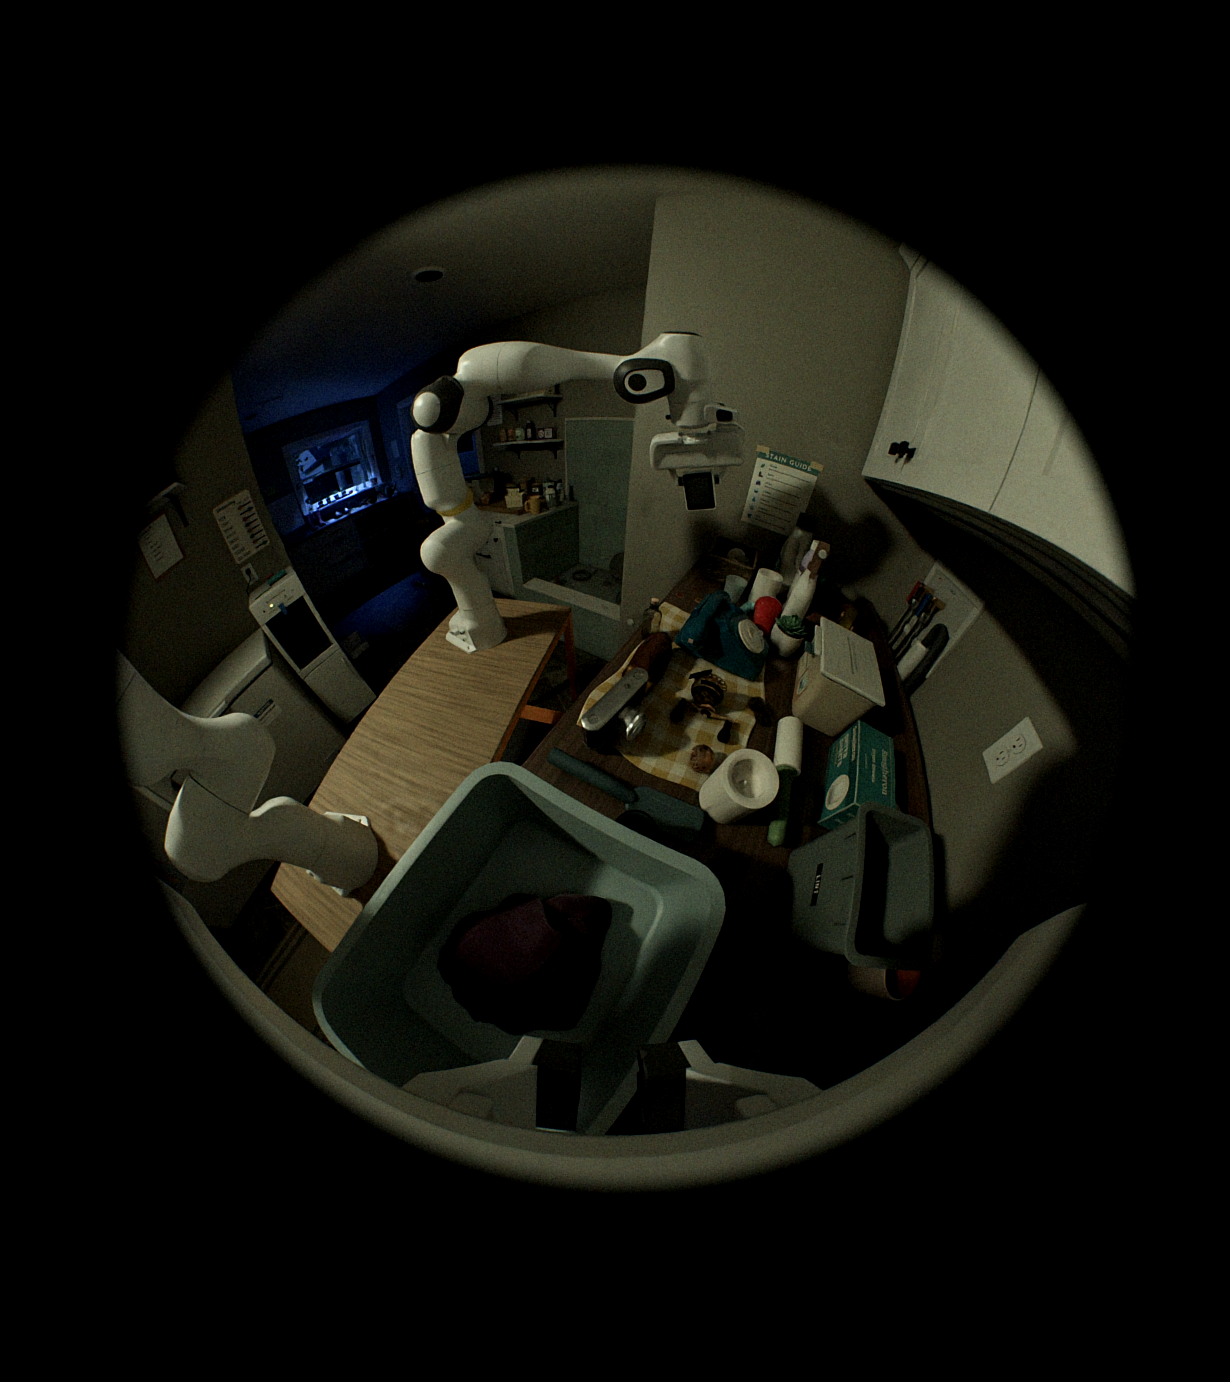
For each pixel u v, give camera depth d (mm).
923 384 191
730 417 373
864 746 358
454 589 664
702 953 167
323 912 264
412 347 1021
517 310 909
